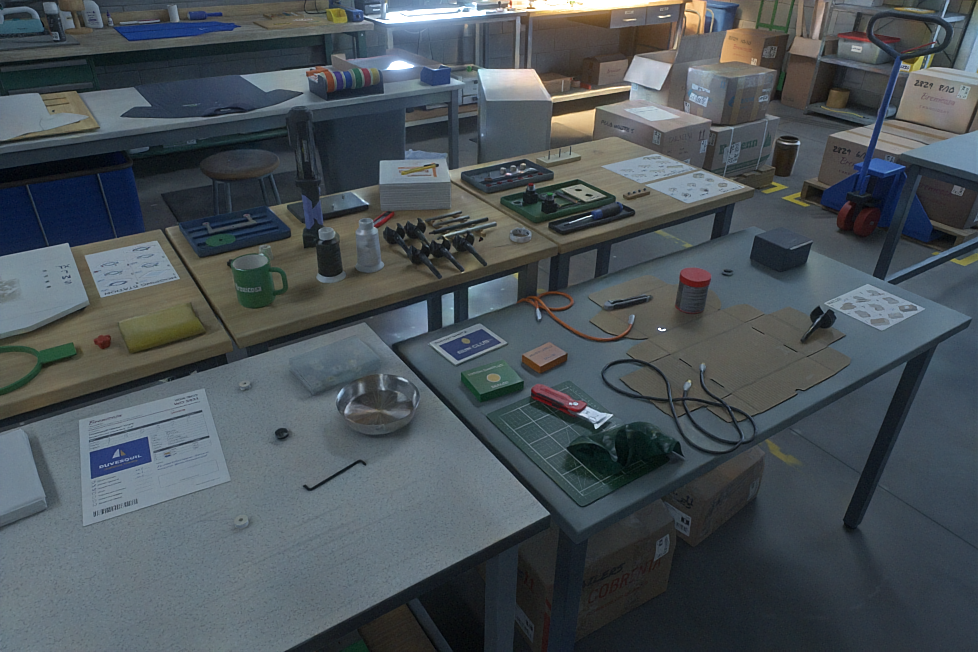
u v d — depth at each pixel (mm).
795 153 4852
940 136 4341
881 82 6175
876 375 1578
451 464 1174
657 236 4045
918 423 2632
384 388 1326
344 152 3667
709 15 7066
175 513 1074
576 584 1319
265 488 1122
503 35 6263
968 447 2521
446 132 5743
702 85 4341
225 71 5120
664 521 1821
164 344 1400
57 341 1404
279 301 1552
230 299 1557
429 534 1046
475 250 1734
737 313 1764
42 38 4071
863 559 2087
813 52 6213
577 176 2264
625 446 1285
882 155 4101
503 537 1043
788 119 6215
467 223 1882
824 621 1907
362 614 934
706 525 2101
